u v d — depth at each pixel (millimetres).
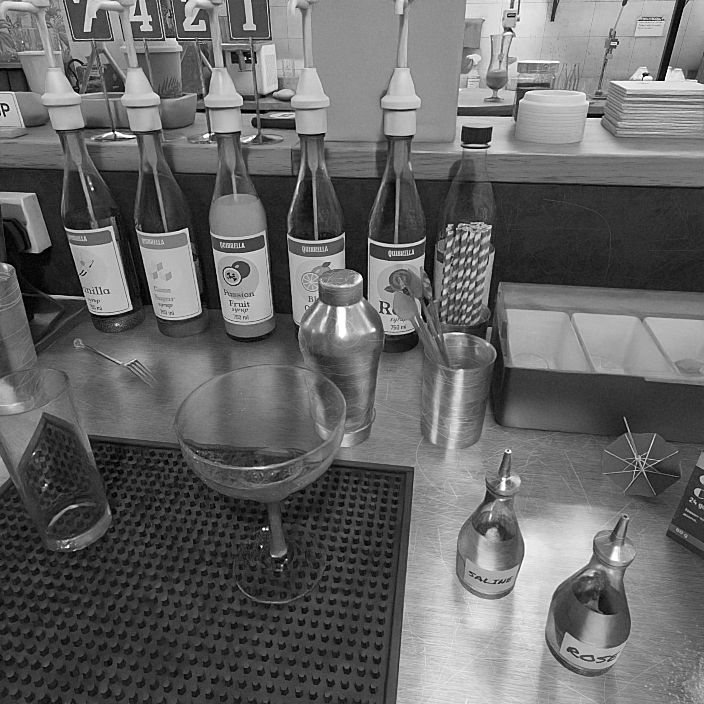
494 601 429
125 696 367
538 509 509
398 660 380
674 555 464
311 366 535
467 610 422
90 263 747
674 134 761
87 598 423
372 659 386
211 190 778
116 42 4124
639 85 781
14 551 469
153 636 402
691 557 462
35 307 884
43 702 362
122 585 436
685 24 3537
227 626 409
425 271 792
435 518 501
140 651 387
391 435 602
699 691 370
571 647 367
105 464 558
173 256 728
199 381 696
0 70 4269
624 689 371
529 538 480
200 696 366
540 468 555
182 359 743
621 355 701
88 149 780
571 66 3754
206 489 529
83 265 750
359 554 463
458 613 420
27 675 373
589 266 752
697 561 458
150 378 695
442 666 386
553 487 533
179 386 687
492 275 780
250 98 3642
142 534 479
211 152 755
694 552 464
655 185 690
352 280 504
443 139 751
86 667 378
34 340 779
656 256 731
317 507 500
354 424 567
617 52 3672
